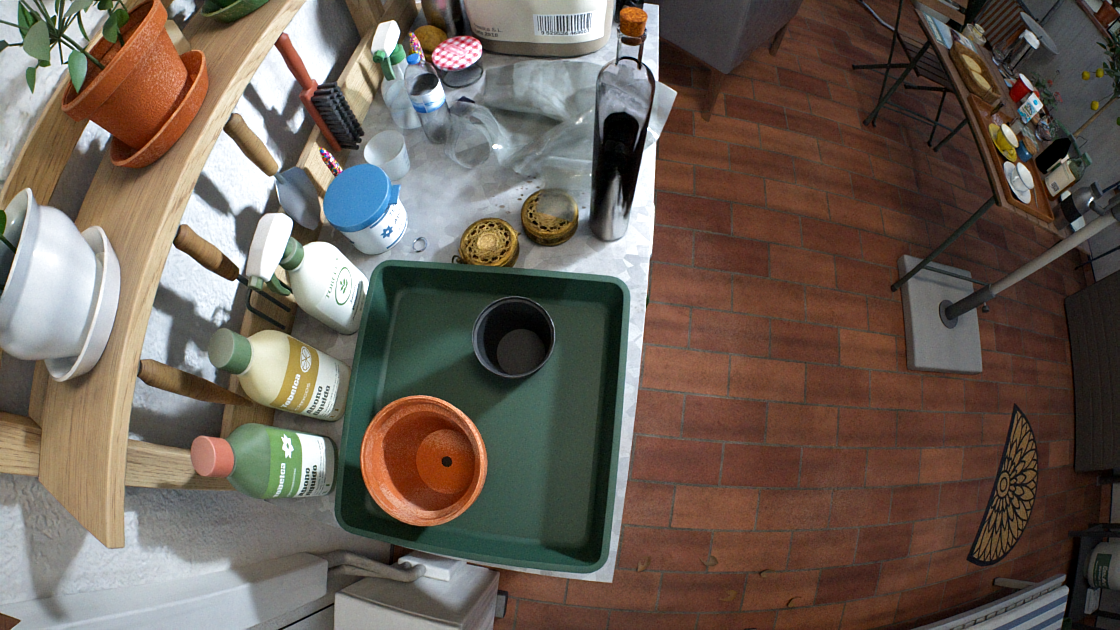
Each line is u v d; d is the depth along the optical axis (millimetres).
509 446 572
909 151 1719
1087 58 1147
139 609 263
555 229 625
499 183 683
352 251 658
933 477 1301
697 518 1320
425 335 614
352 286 577
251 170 545
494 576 1152
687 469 1365
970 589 1129
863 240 1578
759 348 1468
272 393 422
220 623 401
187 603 347
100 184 247
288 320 614
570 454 568
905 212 1618
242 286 571
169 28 248
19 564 145
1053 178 776
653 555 1291
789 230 1590
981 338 1447
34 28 82
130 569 304
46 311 140
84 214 239
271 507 656
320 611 788
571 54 749
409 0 766
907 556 1220
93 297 188
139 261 219
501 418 582
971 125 934
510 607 1249
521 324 598
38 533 179
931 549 1215
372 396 580
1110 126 1113
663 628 1216
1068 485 1187
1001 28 1874
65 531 217
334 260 526
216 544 493
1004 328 1455
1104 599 830
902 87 1855
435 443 566
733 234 1586
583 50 742
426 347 610
